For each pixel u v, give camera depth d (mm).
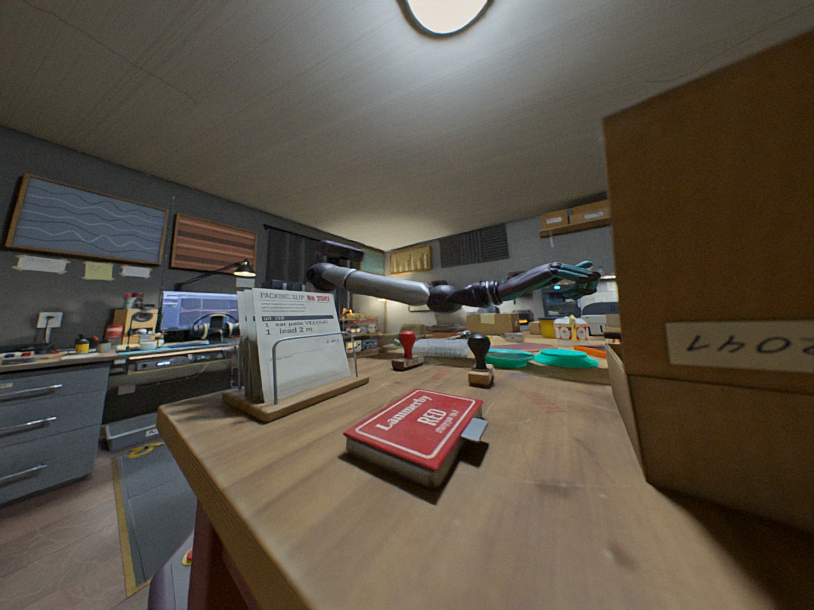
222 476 121
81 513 847
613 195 88
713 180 74
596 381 268
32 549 717
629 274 98
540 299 2507
